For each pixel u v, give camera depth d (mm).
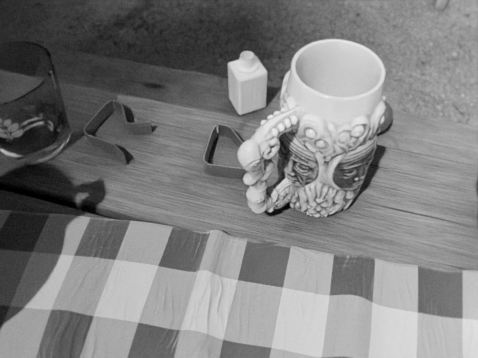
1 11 1969
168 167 458
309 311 366
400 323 359
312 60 355
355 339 340
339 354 335
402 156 461
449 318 359
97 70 1030
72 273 387
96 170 457
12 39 1844
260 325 360
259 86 894
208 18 1898
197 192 439
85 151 473
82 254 400
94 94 524
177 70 1024
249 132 484
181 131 487
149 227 415
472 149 873
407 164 455
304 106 325
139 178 450
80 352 349
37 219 422
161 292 378
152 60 1741
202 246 400
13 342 355
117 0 1995
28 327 362
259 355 346
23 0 2016
